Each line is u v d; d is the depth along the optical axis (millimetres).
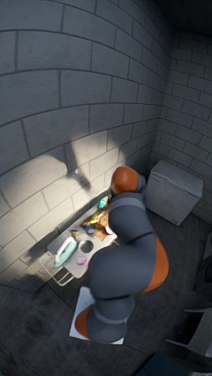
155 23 455
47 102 495
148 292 1375
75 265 866
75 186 1034
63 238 1020
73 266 859
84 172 1041
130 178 530
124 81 798
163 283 1456
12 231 682
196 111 1405
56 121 602
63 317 1069
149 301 1279
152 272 255
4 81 272
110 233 1038
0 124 374
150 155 2401
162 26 524
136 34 496
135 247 312
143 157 2102
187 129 1672
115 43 483
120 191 562
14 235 707
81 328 325
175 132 1838
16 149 502
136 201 420
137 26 426
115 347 805
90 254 942
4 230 623
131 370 505
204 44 577
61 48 330
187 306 1145
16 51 209
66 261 881
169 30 624
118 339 308
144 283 243
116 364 598
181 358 515
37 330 852
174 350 658
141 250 297
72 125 703
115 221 394
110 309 270
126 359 656
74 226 1115
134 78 857
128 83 846
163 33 626
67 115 634
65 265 857
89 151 959
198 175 1954
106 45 463
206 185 1926
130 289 243
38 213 826
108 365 586
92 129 857
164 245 1907
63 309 1151
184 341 734
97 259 278
